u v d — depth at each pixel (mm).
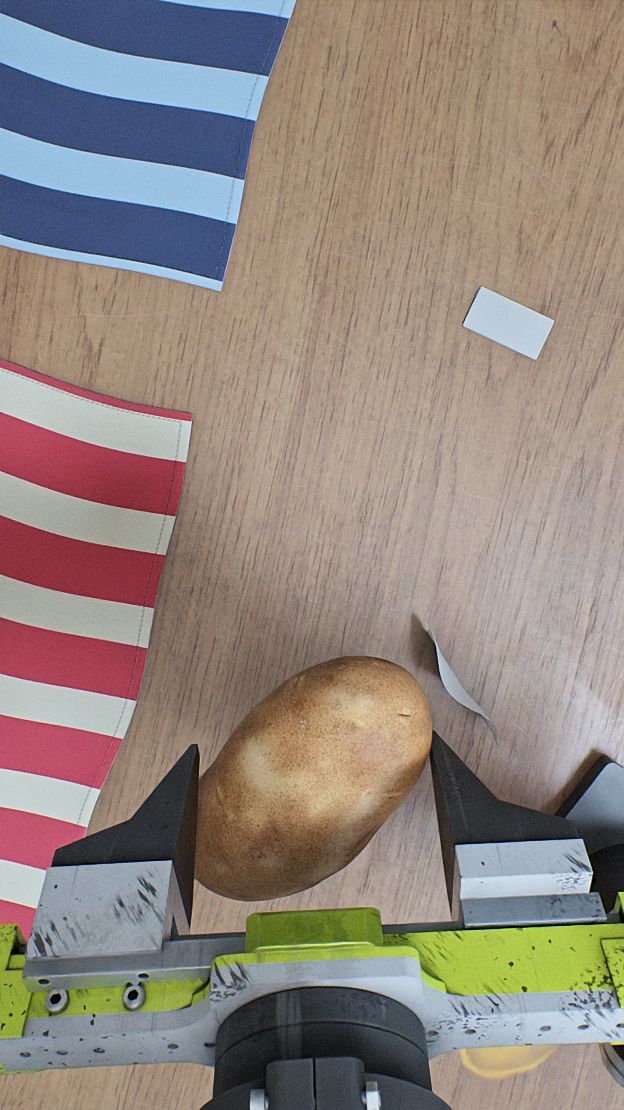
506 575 551
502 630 554
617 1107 577
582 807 546
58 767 556
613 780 545
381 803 299
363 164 533
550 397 543
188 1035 235
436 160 533
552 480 547
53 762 557
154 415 540
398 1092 201
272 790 297
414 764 295
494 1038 239
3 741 556
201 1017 230
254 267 537
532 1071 575
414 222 536
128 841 271
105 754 555
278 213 535
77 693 554
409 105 531
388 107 531
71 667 553
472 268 538
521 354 541
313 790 292
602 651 555
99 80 527
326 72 529
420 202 535
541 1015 232
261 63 525
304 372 542
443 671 528
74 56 526
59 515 546
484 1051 573
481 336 541
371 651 555
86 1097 576
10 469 544
